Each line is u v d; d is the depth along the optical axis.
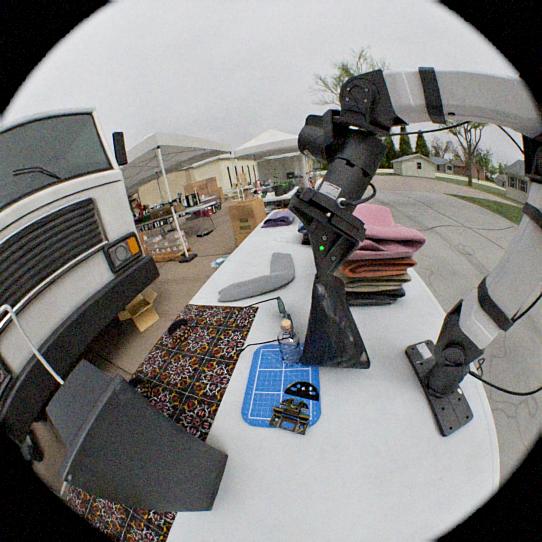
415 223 3.118
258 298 0.559
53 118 0.417
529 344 0.429
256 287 0.574
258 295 0.572
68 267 0.768
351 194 0.205
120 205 1.226
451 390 0.174
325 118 0.195
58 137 0.707
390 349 0.318
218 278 0.714
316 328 0.285
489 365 0.597
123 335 1.550
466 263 1.626
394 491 0.094
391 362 0.292
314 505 0.111
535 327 0.464
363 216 0.521
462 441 0.103
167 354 0.396
